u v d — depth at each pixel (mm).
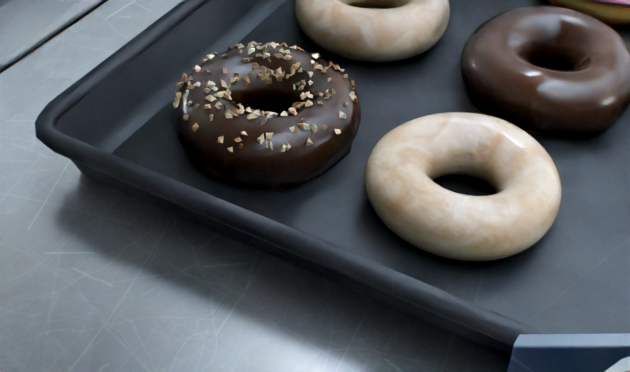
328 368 382
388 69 535
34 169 470
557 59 522
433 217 407
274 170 444
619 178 468
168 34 512
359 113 471
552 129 483
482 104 499
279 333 395
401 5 553
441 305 365
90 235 436
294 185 455
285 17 574
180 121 459
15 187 460
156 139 484
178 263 424
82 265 422
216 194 454
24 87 521
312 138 445
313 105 457
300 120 446
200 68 478
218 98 458
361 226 439
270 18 573
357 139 487
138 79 496
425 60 542
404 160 428
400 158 428
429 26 527
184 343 390
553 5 581
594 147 486
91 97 470
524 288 412
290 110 458
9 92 517
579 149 484
